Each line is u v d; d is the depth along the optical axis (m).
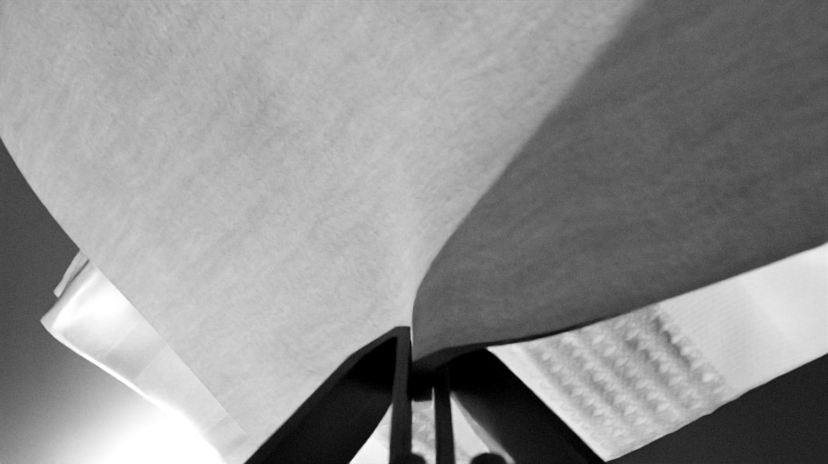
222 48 0.125
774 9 0.072
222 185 0.141
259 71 0.124
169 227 0.155
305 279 0.142
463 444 0.192
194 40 0.127
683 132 0.079
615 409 0.173
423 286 0.108
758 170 0.074
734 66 0.075
